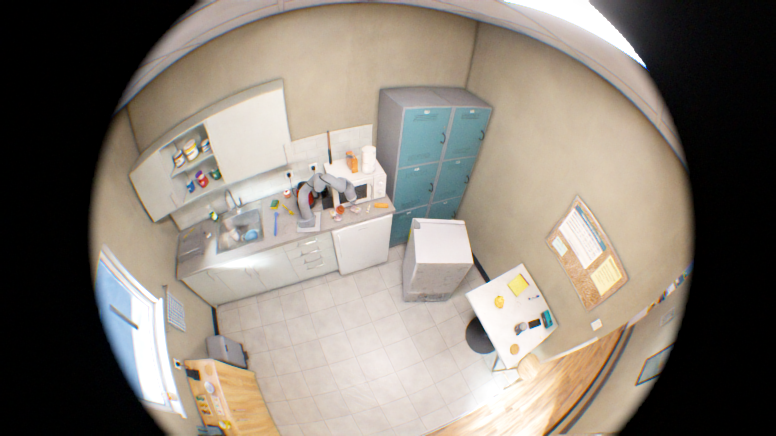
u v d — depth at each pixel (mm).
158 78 529
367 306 2523
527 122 1538
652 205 605
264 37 949
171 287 1343
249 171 1513
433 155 2036
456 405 1874
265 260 1978
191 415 644
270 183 2051
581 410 1253
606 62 288
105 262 387
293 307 2421
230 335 2069
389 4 1072
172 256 1510
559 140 1308
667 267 469
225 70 991
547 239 1710
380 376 2067
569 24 211
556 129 1291
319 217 2012
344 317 2424
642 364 755
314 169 2134
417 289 2319
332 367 2077
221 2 142
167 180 1078
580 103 959
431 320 2472
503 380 2024
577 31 221
